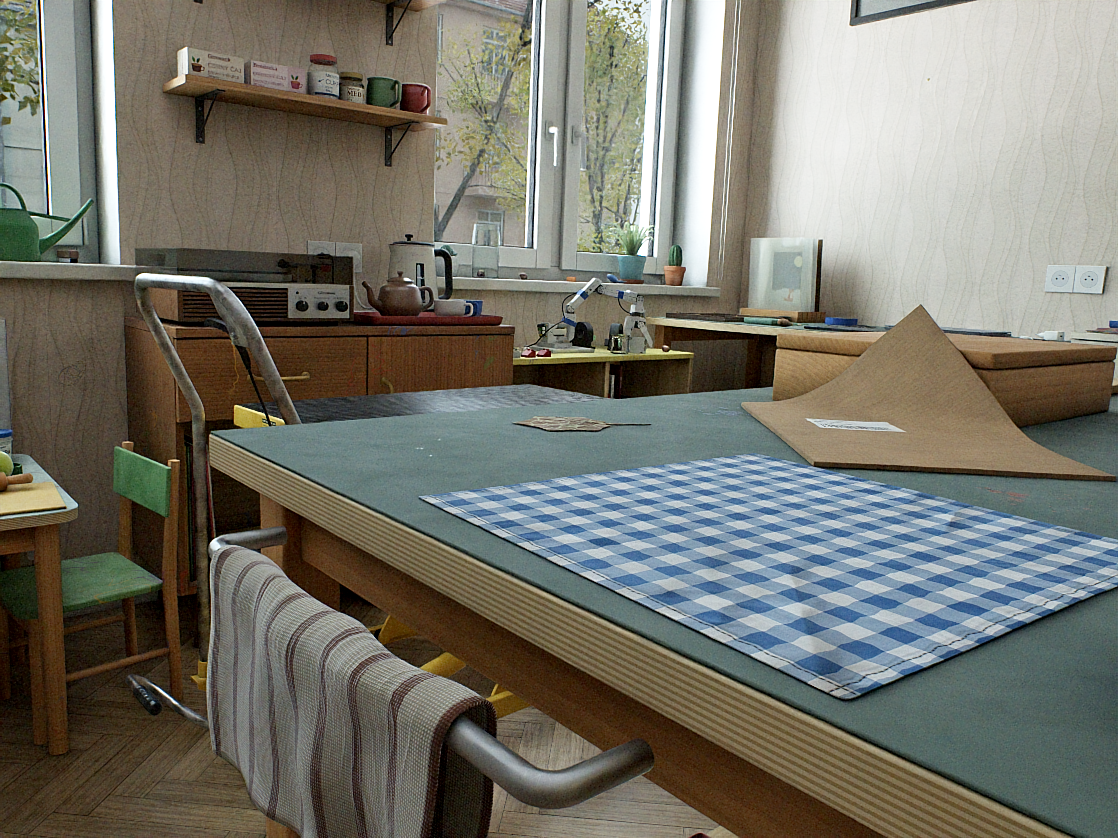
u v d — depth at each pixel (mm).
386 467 555
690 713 294
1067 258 2704
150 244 2177
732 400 949
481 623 460
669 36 3449
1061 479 602
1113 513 511
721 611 330
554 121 3148
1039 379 845
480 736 310
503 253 3090
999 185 2845
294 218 2404
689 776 351
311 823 393
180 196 2205
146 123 2129
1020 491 559
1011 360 797
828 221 3339
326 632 389
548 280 3269
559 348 2801
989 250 2885
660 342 3185
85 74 2202
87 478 2163
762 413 831
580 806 1477
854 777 247
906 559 401
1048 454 676
